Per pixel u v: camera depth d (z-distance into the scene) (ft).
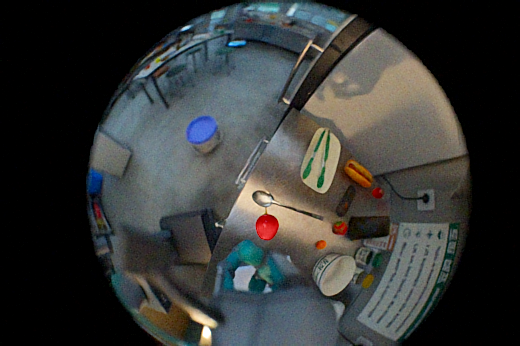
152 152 2.662
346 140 1.392
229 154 3.690
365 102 0.748
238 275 0.802
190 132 2.603
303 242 1.042
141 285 0.319
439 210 0.431
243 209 0.912
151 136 2.597
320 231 1.106
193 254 2.364
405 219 0.949
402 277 0.593
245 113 3.953
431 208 0.563
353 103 0.847
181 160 3.135
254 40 4.635
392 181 1.370
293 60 5.351
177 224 2.310
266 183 0.985
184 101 3.109
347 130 1.230
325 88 0.852
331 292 0.883
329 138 1.085
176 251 2.156
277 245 0.968
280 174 1.028
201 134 2.718
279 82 4.615
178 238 2.274
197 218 2.519
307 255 1.045
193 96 3.248
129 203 2.088
